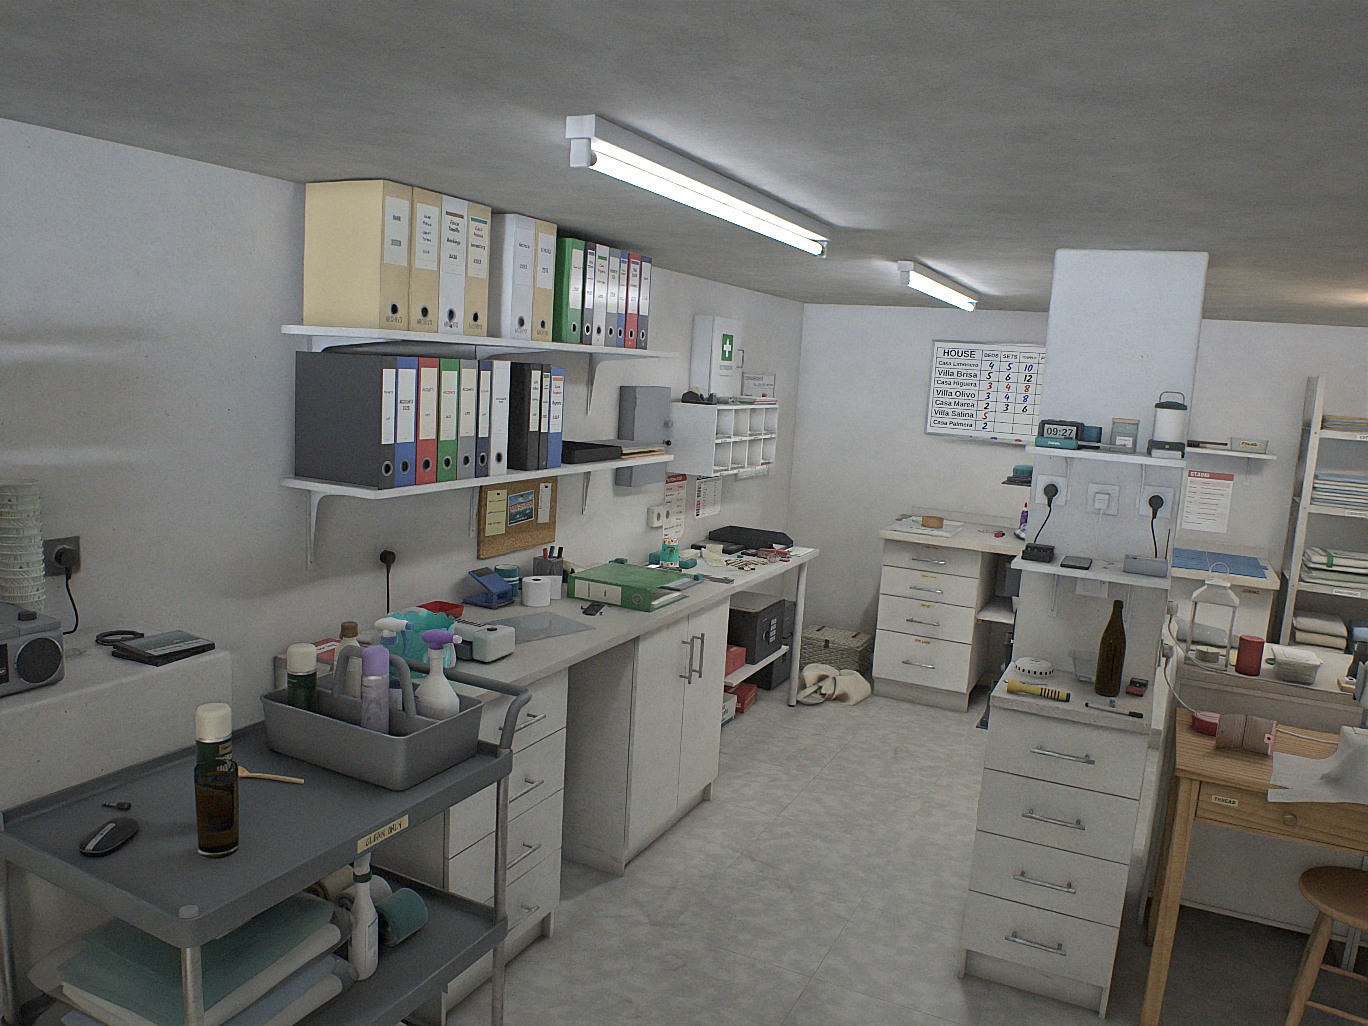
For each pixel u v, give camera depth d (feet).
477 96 4.948
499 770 6.294
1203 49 3.540
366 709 6.055
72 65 4.606
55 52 4.389
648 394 13.168
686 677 11.084
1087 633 9.265
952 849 11.596
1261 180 5.584
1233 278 10.232
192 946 4.296
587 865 10.735
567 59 4.246
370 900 5.979
